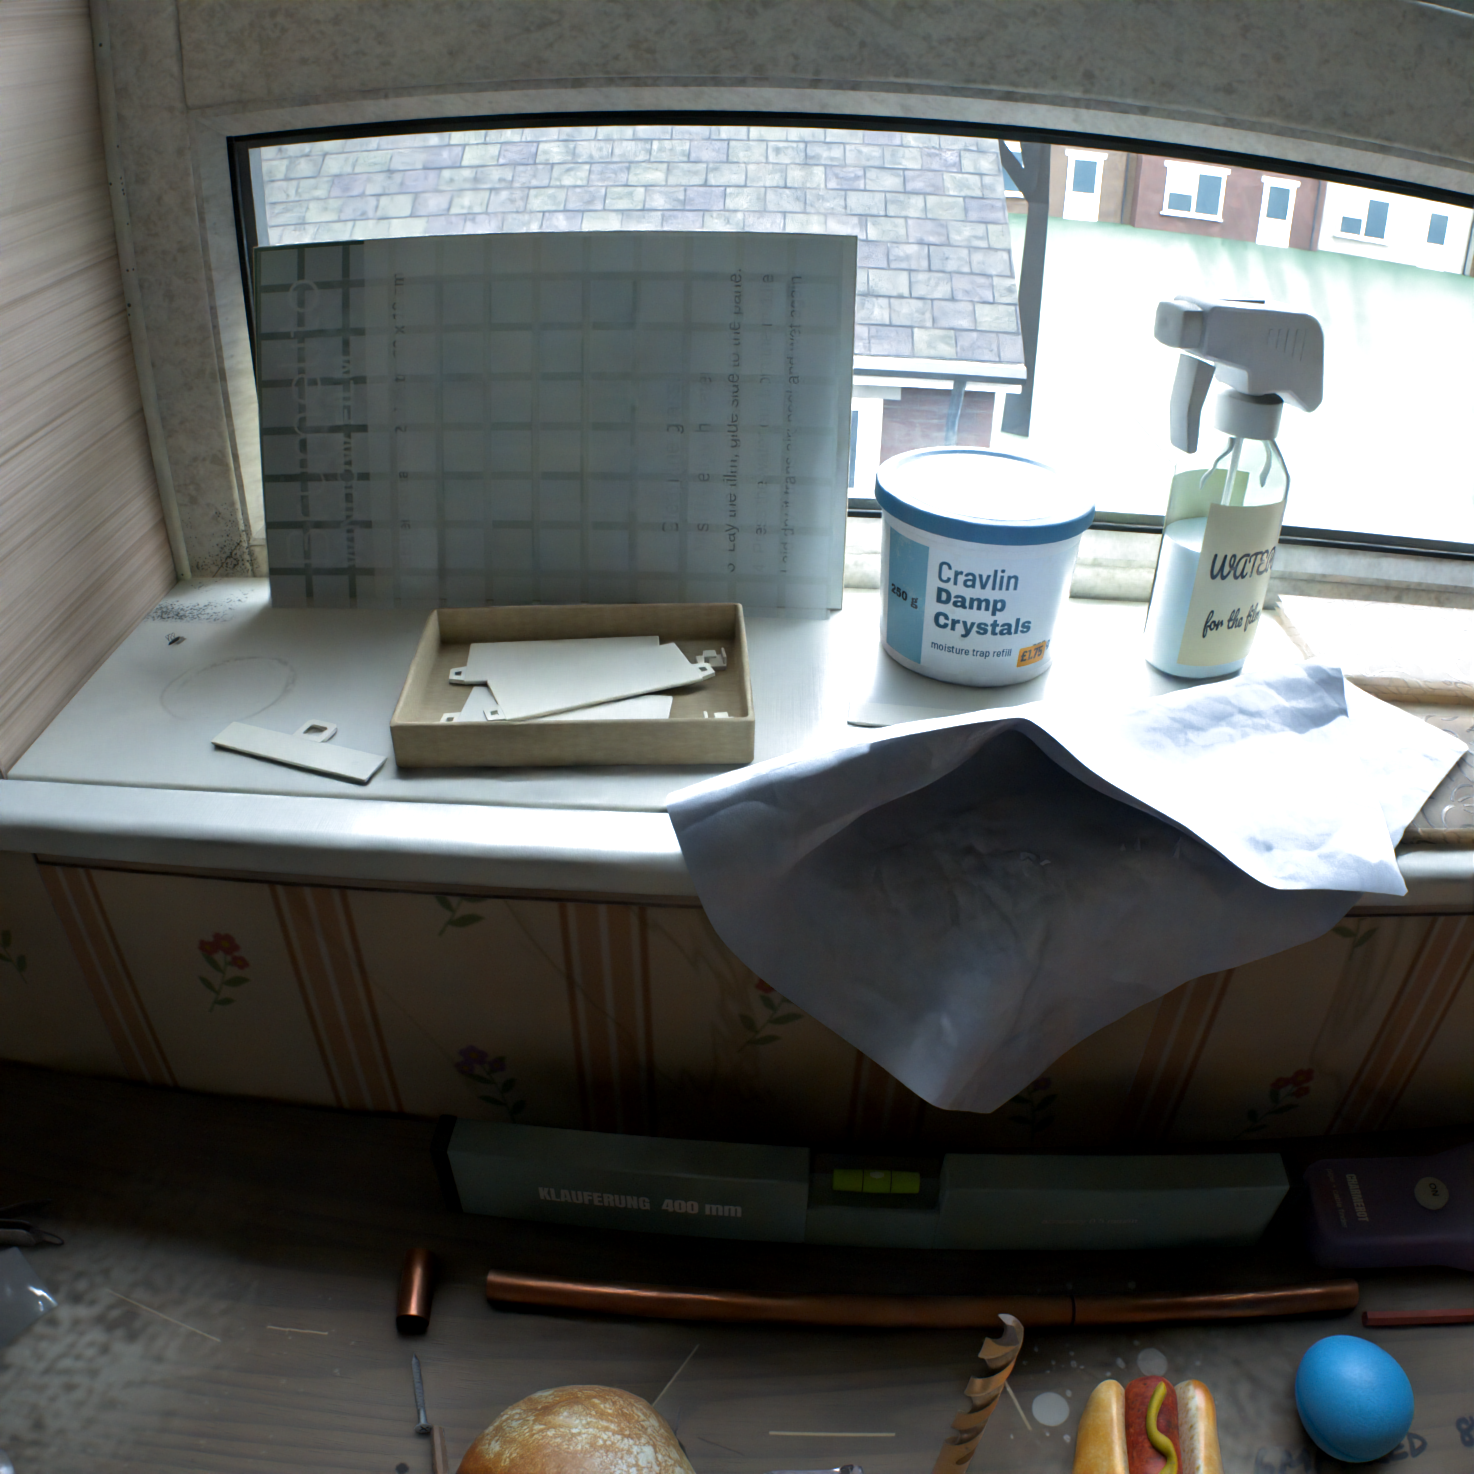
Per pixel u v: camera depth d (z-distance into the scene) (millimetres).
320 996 533
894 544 530
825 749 405
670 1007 523
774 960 429
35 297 463
